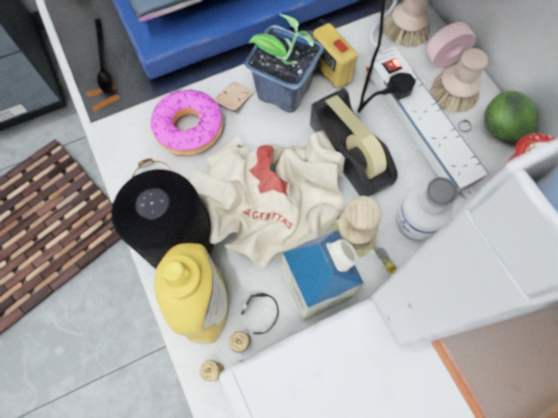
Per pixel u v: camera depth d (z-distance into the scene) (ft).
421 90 2.114
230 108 2.116
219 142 2.113
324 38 2.076
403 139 2.127
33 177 4.737
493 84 2.250
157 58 2.094
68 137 4.983
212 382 1.718
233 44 2.237
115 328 4.216
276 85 1.992
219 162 1.898
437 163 2.000
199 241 1.684
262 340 1.778
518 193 0.601
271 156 1.858
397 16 2.262
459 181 1.938
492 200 0.660
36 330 4.203
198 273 1.306
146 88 2.220
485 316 0.830
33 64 4.334
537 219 0.588
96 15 2.393
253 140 2.119
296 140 2.120
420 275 1.030
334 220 1.936
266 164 1.836
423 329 1.164
